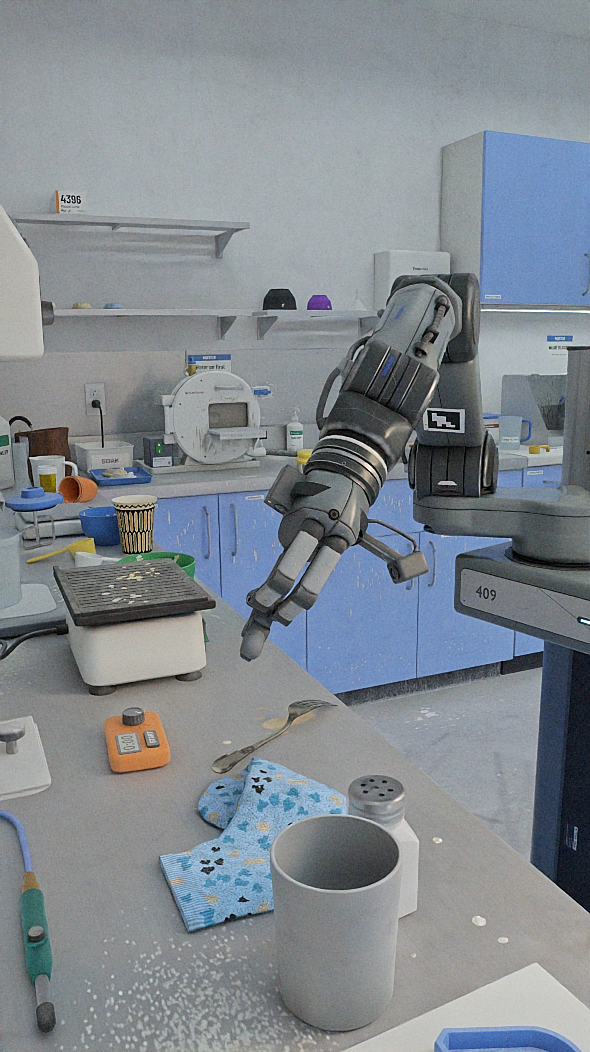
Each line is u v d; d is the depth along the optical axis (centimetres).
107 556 160.6
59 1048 46.3
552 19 327.1
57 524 175.9
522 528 97.0
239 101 295.5
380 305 326.4
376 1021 48.1
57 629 107.0
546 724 120.2
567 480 112.0
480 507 98.0
